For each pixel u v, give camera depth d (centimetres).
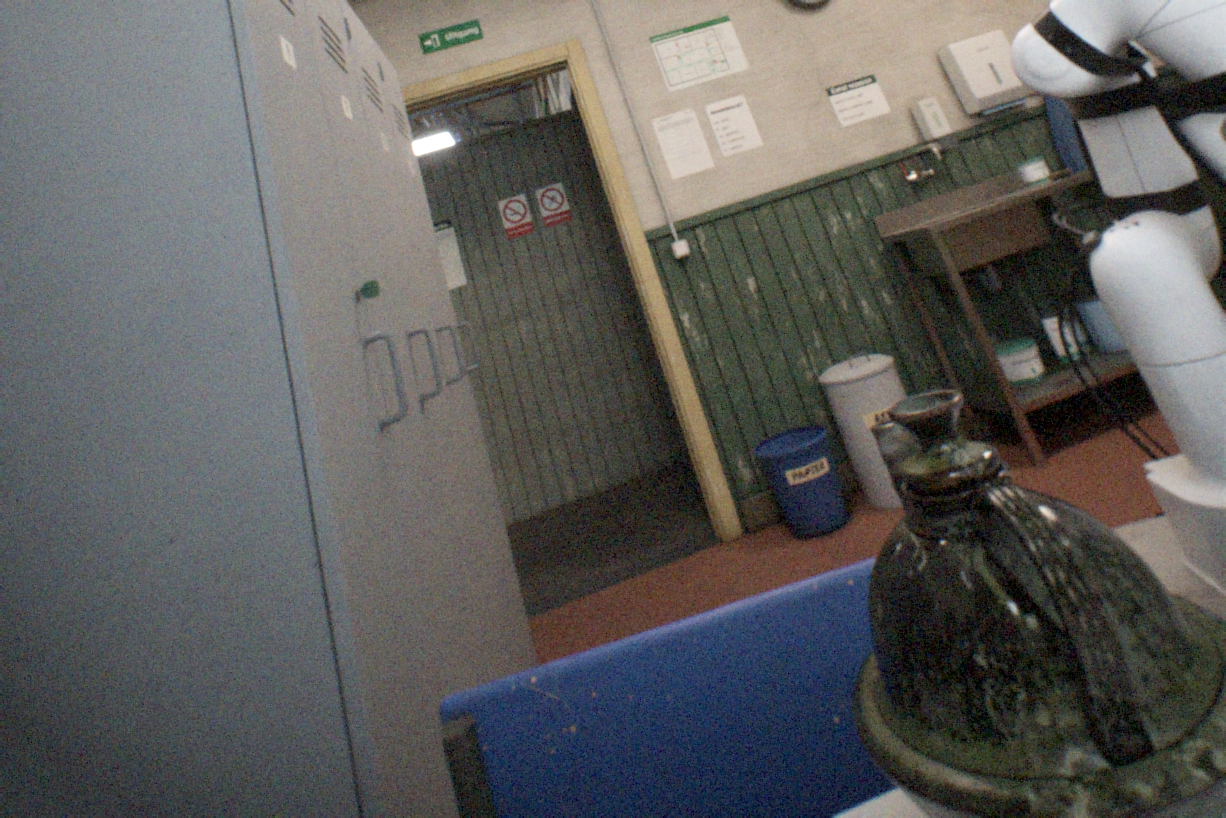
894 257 319.5
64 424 75.0
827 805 44.8
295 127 98.5
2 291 79.1
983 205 323.7
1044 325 295.5
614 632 238.3
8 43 88.7
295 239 85.8
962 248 286.0
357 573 75.6
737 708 46.0
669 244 321.9
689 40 355.2
